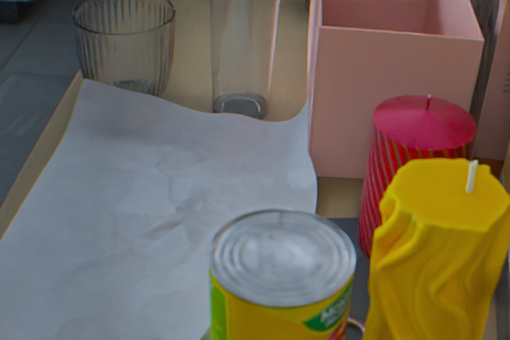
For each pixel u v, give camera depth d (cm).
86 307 49.5
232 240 42.1
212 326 42.9
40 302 49.0
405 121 52.5
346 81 59.4
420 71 59.8
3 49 210.6
